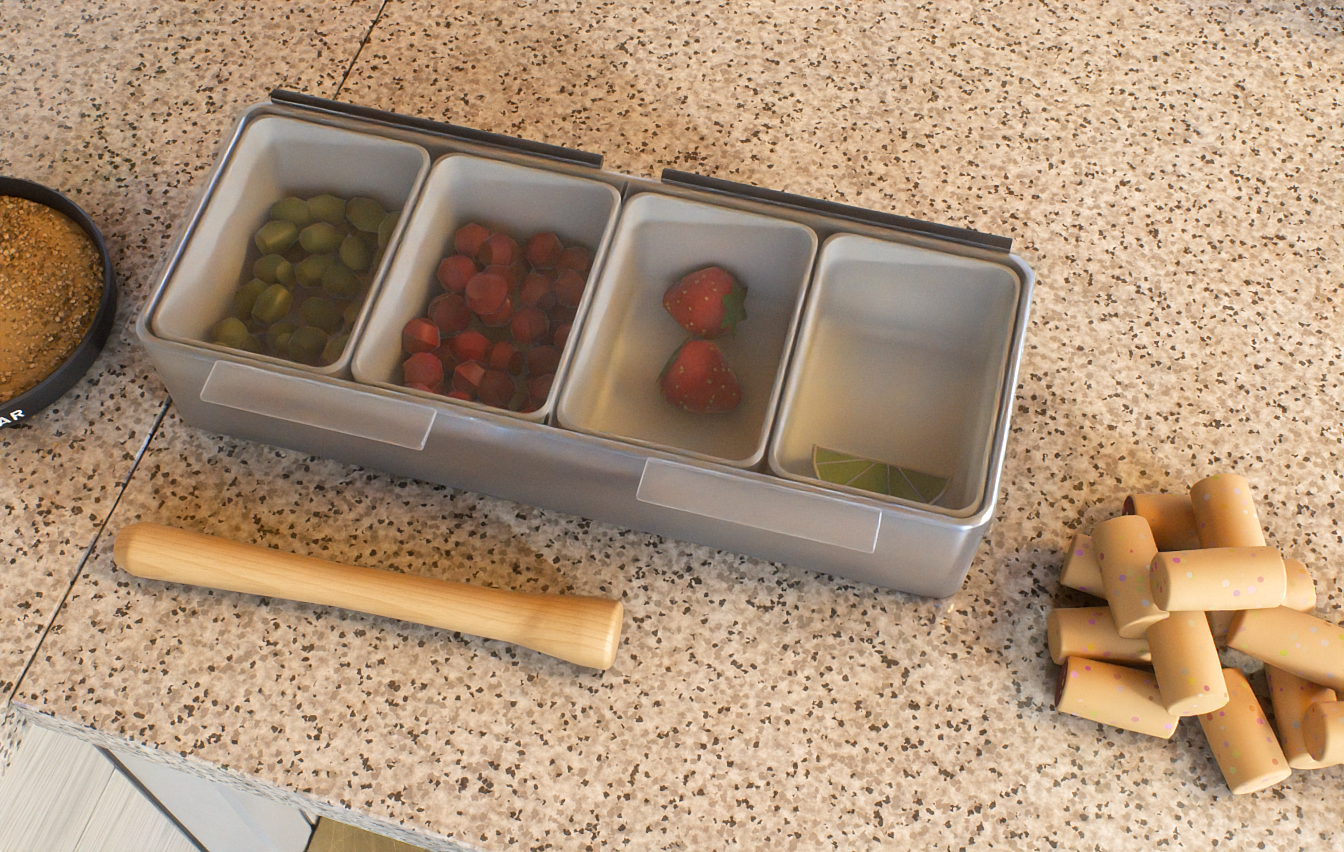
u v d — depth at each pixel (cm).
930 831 61.0
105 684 63.6
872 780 61.9
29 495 67.7
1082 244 74.3
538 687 63.7
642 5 81.4
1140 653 62.6
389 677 63.8
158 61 79.4
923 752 62.5
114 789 82.9
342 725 62.9
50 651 64.3
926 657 64.4
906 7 81.4
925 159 76.7
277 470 68.3
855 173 76.2
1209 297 72.9
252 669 64.0
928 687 63.8
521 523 67.2
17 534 66.8
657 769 62.1
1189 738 62.8
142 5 81.2
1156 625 60.9
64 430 69.2
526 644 63.0
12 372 69.4
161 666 64.0
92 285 71.5
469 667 64.1
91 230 71.9
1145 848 60.7
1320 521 67.4
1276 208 75.4
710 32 80.5
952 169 76.4
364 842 97.5
